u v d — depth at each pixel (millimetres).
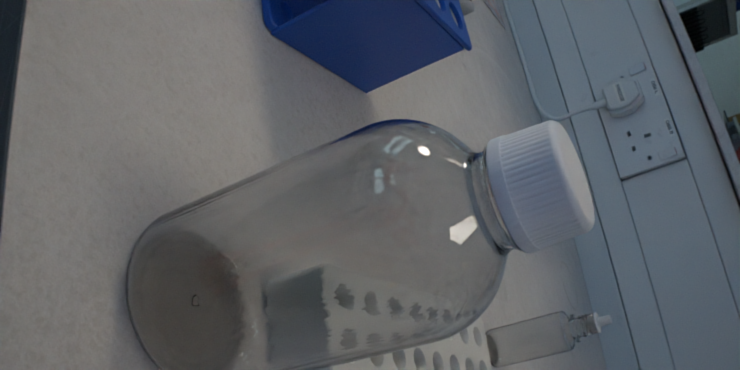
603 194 827
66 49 201
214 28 279
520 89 841
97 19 218
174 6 259
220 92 268
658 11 851
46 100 188
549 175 145
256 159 276
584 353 686
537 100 887
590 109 846
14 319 157
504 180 150
